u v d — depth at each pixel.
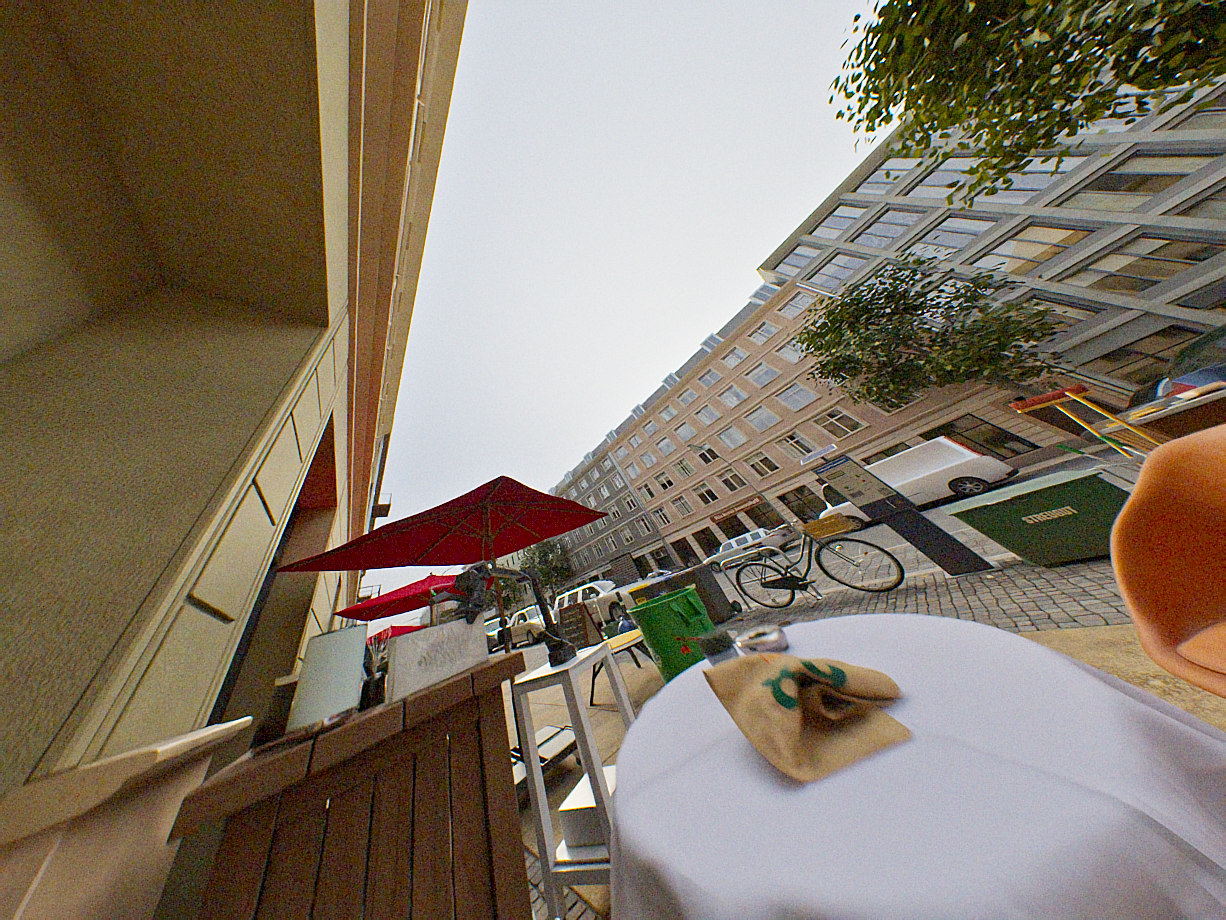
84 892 0.354
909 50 2.404
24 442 0.519
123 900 0.430
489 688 0.653
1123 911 0.143
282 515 1.022
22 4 0.539
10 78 0.539
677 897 0.208
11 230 0.573
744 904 0.183
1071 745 0.207
